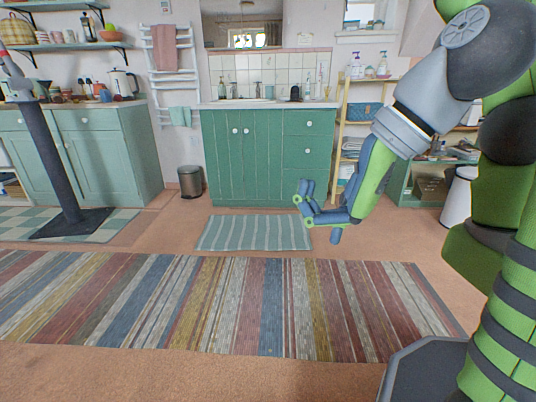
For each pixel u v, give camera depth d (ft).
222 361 3.349
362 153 0.914
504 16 0.618
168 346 3.540
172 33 6.497
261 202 7.377
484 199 1.418
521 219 0.681
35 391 3.066
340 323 3.819
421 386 2.246
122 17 6.718
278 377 3.154
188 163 8.451
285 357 3.377
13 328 3.857
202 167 8.478
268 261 5.171
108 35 6.424
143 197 7.517
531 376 0.632
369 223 6.479
